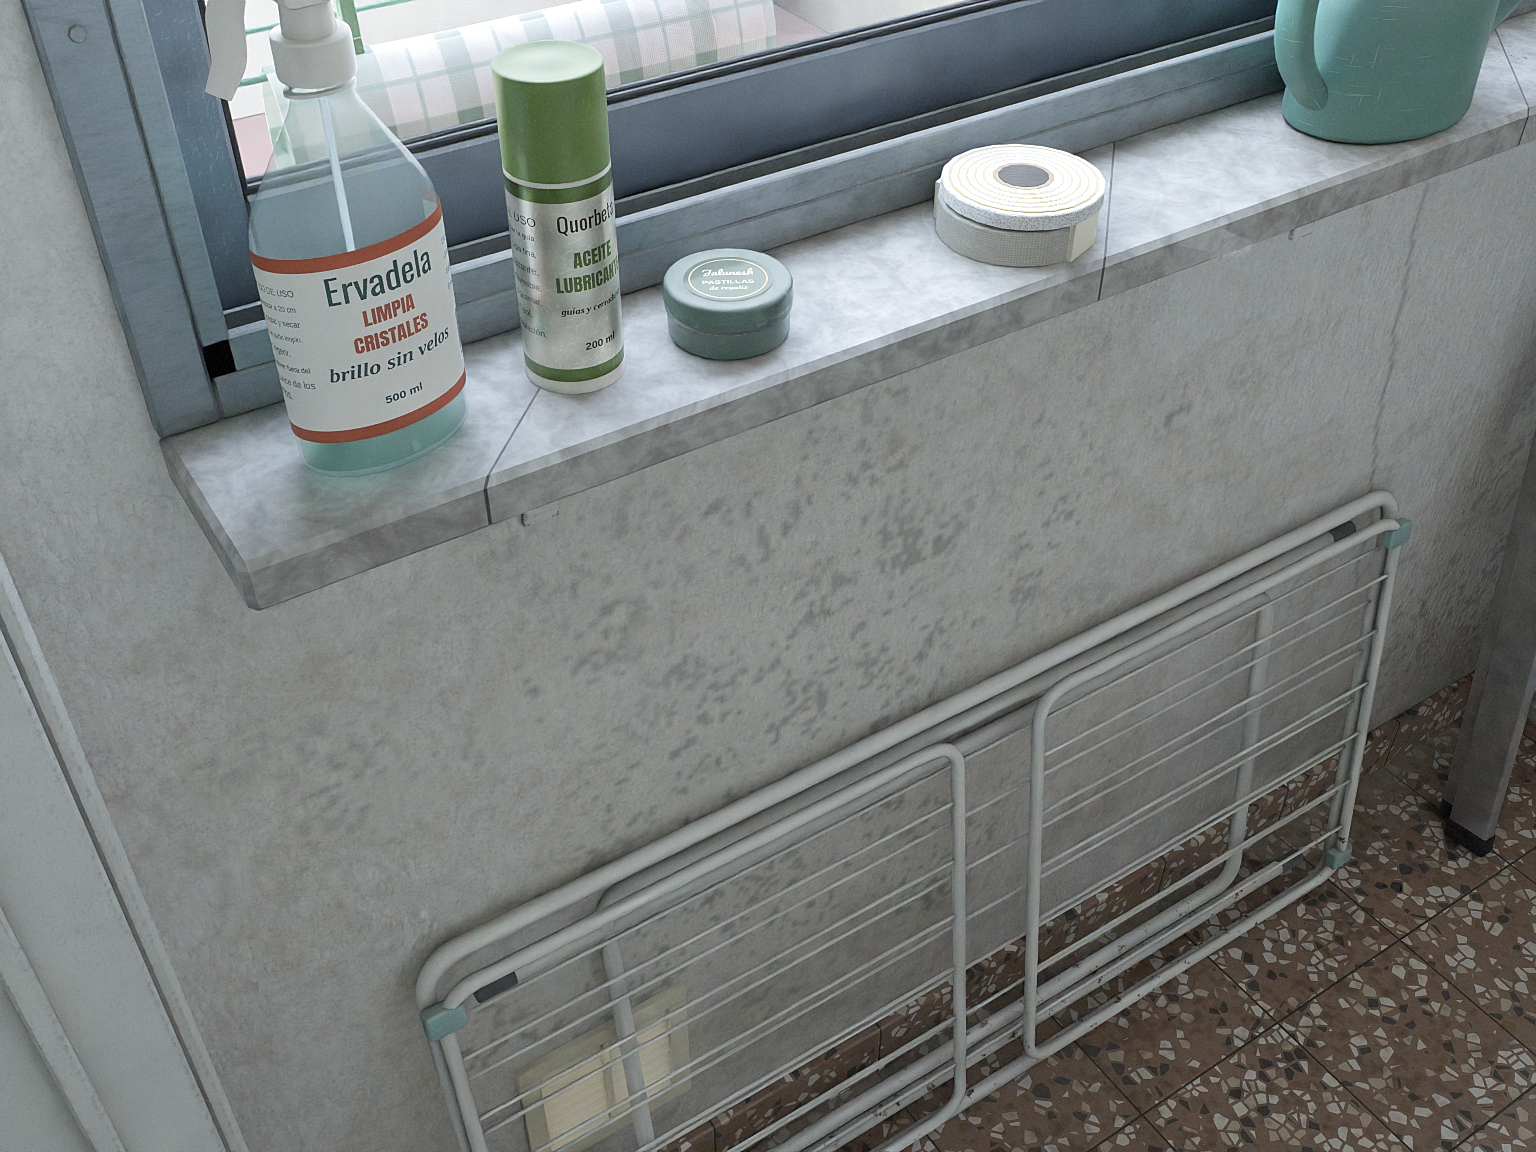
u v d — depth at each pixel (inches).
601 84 27.76
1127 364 46.82
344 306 26.51
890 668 48.68
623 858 45.22
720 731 45.55
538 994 47.73
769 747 47.37
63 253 27.26
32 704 26.32
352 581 34.86
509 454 29.50
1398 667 71.82
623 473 30.66
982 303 34.03
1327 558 57.72
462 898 43.15
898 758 50.71
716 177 35.49
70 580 30.88
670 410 30.67
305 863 38.95
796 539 42.68
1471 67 40.00
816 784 49.52
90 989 30.55
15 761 26.67
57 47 24.94
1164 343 47.30
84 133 25.90
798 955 55.38
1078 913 65.83
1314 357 52.62
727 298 31.60
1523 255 56.86
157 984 32.05
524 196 28.51
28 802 27.29
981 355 42.77
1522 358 61.44
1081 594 52.63
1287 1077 63.22
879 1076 63.24
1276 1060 63.83
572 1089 51.76
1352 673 69.22
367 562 28.31
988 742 53.14
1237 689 63.52
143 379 28.94
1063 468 47.95
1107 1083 63.00
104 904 29.55
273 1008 41.27
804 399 32.38
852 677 47.79
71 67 25.22
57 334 28.00
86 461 29.67
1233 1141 61.02
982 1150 60.72
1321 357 52.87
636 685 42.30
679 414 30.72
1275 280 48.77
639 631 41.16
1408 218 51.12
